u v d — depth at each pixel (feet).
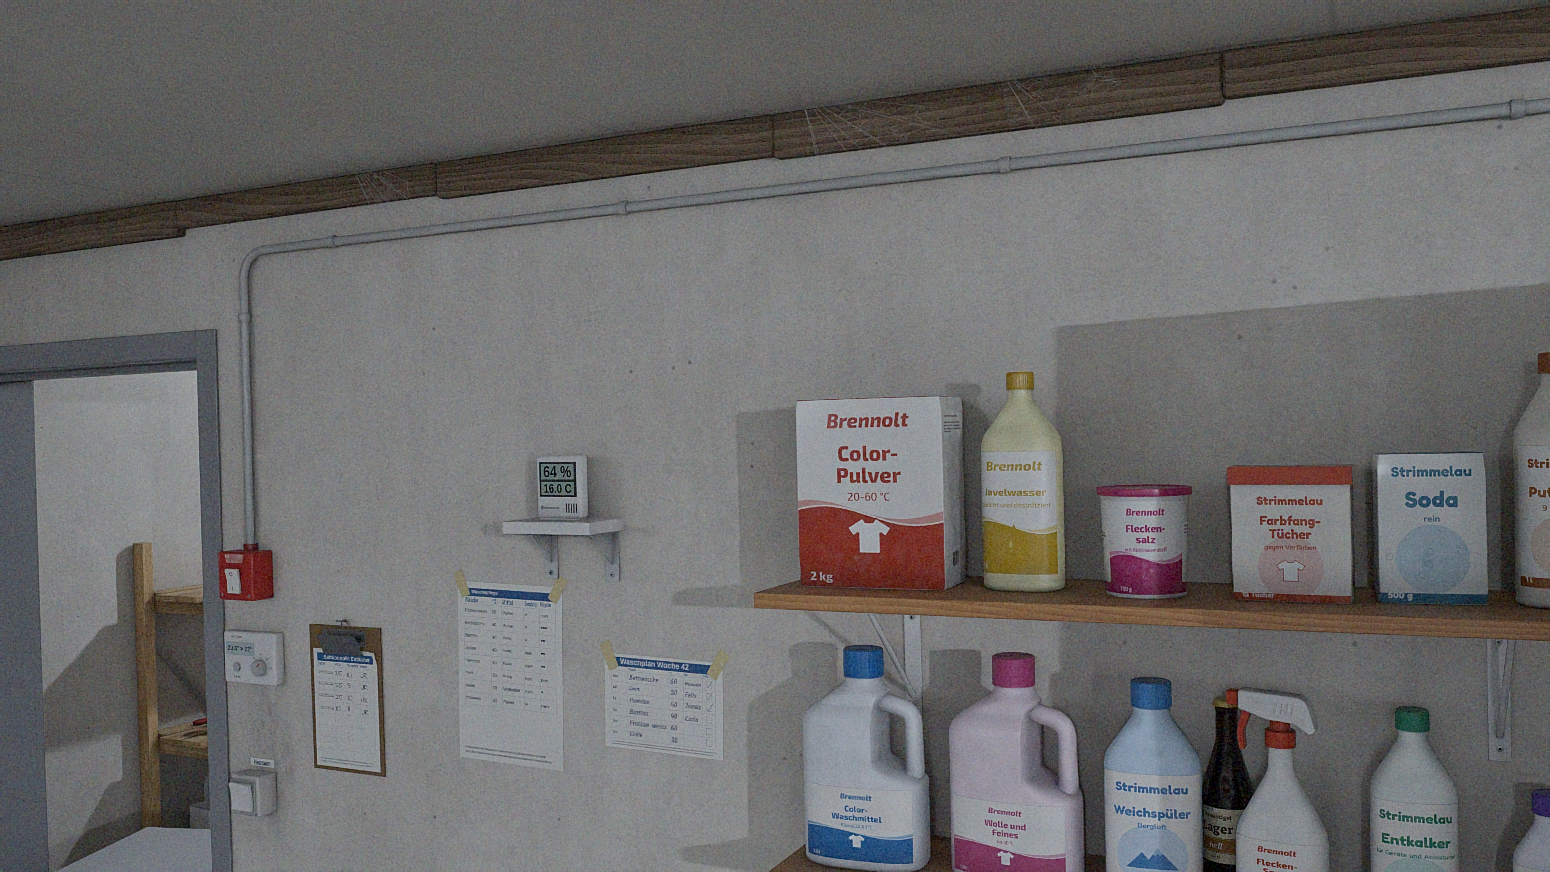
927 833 5.365
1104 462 5.431
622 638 6.494
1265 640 5.162
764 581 6.140
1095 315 5.436
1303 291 5.078
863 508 5.323
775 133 5.991
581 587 6.597
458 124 6.058
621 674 6.497
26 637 9.663
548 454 6.673
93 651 11.848
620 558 6.491
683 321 6.309
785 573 6.091
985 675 5.673
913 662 5.801
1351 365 5.006
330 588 7.351
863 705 5.356
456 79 5.291
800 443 5.435
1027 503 5.058
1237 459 5.197
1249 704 4.704
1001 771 5.074
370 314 7.185
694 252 6.275
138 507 12.320
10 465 9.576
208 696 7.772
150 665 12.203
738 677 6.210
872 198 5.866
